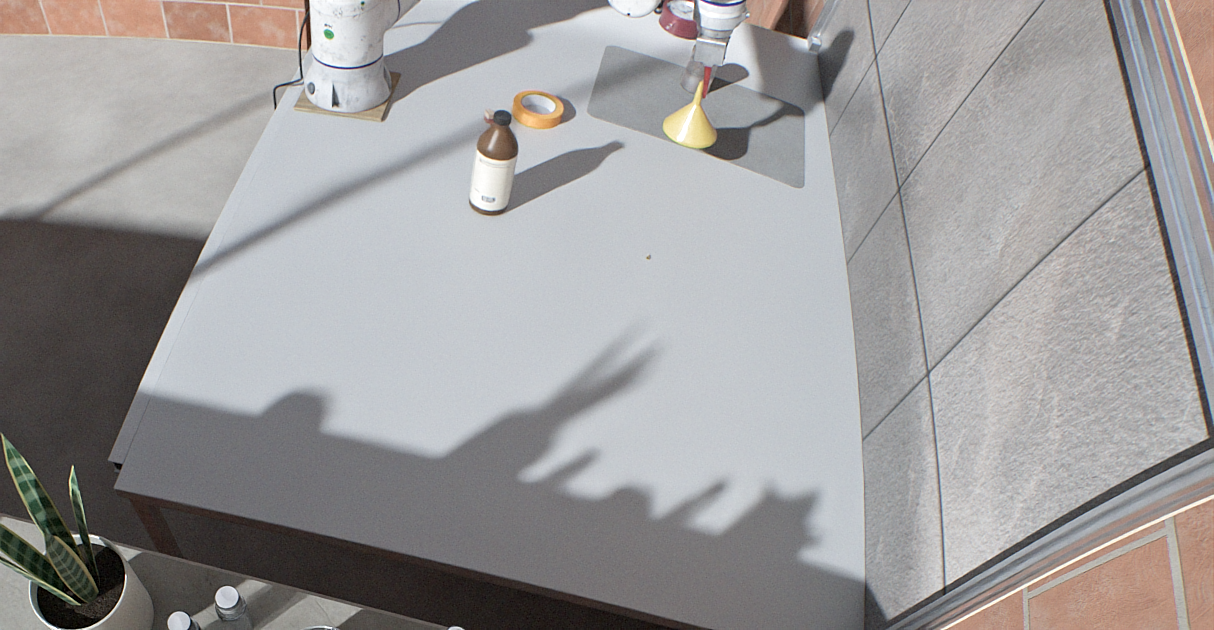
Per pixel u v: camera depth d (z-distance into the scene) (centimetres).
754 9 272.3
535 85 165.7
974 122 104.1
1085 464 74.4
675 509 130.0
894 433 122.5
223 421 135.4
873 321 134.6
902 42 130.6
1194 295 61.5
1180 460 62.5
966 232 103.7
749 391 137.7
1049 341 82.8
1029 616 84.0
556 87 165.6
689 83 164.5
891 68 134.0
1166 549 65.1
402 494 130.8
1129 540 69.7
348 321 141.9
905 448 118.0
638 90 166.0
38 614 80.7
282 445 133.8
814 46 174.2
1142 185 72.0
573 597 126.5
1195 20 74.0
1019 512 85.3
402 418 135.3
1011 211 93.0
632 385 137.7
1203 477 57.6
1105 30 81.1
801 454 133.7
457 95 163.8
